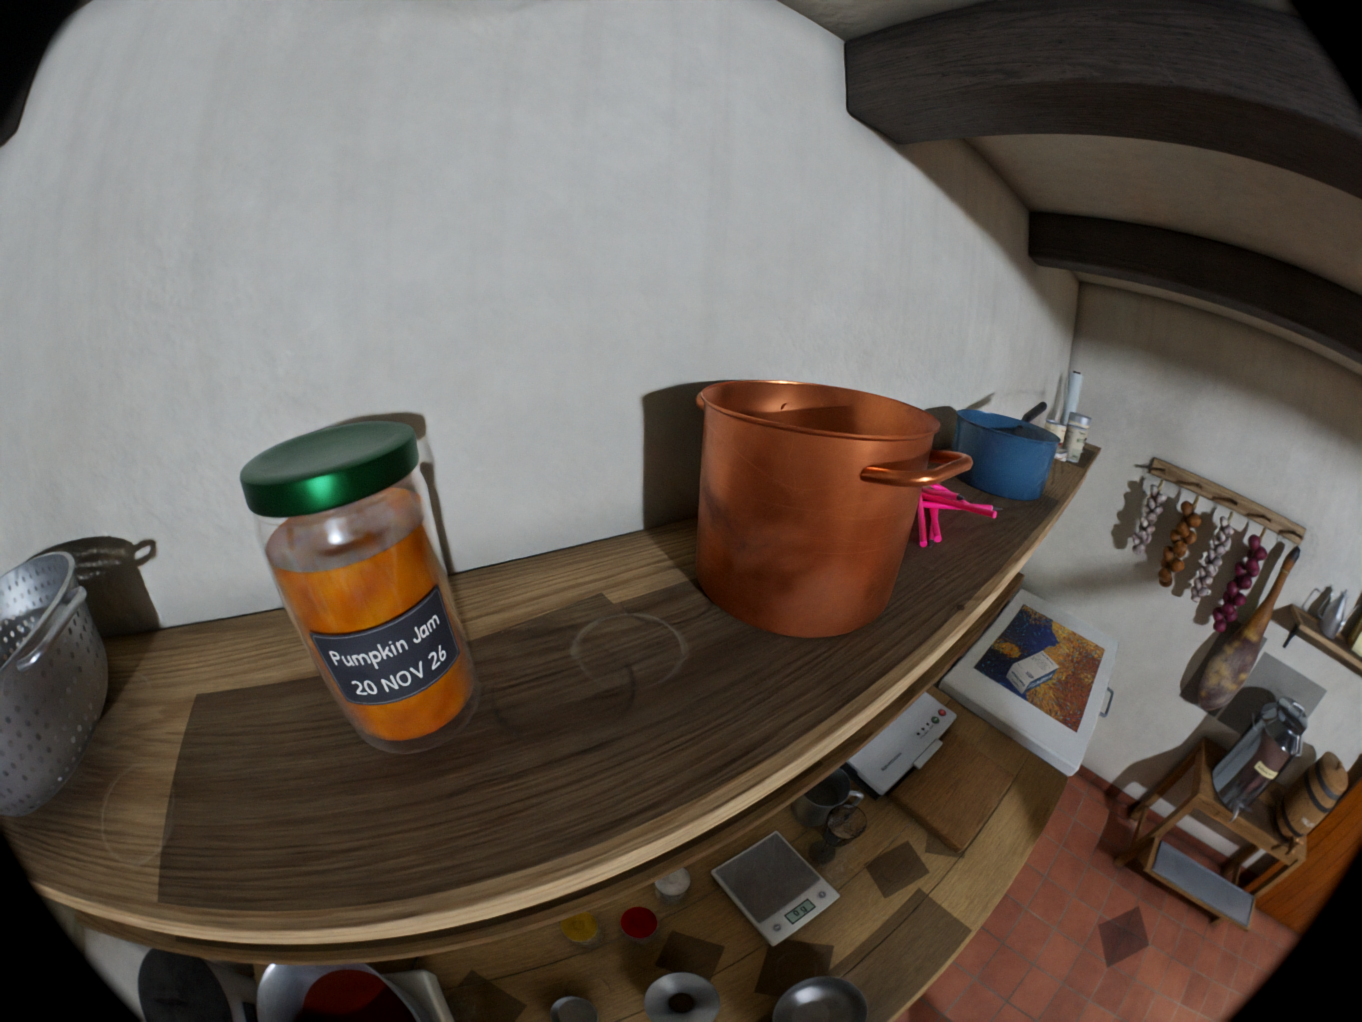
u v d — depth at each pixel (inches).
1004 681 44.97
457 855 4.89
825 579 10.15
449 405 11.36
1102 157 14.02
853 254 17.83
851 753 18.48
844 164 15.73
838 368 19.73
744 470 10.17
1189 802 21.26
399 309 9.64
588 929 18.22
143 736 3.48
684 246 13.52
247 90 4.20
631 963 17.85
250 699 6.32
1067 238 26.44
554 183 10.56
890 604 12.37
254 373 7.72
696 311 14.68
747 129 12.87
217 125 4.14
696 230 13.51
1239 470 28.31
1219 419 30.86
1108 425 49.06
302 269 7.65
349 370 9.39
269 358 7.88
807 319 17.61
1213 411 31.66
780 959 18.04
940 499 17.46
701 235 13.68
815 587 10.26
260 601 9.25
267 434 8.42
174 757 3.70
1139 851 25.83
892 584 11.45
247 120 4.71
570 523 14.90
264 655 7.77
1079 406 53.25
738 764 7.43
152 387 5.64
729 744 7.90
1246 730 18.37
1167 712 36.90
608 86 9.93
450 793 6.06
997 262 26.86
